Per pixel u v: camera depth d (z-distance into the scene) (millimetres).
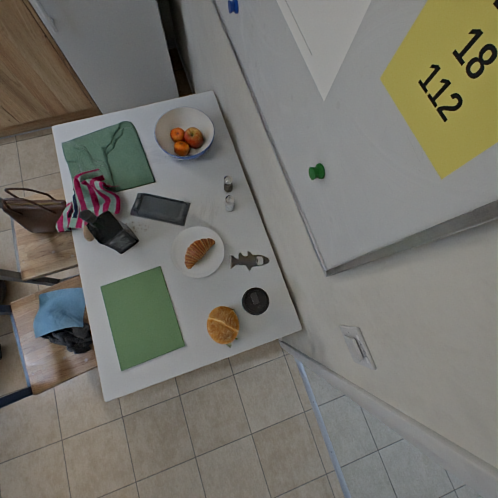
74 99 1666
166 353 871
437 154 241
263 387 1523
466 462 327
